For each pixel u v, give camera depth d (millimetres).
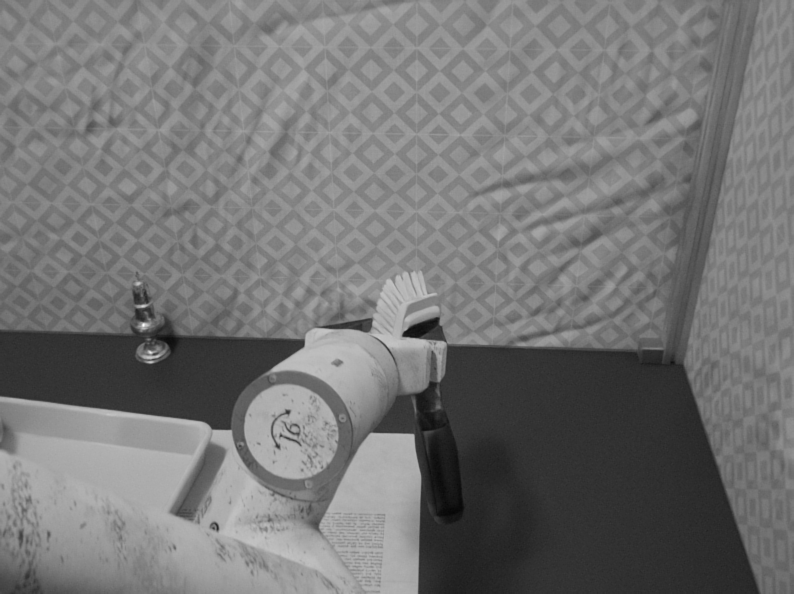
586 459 1086
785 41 888
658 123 1082
